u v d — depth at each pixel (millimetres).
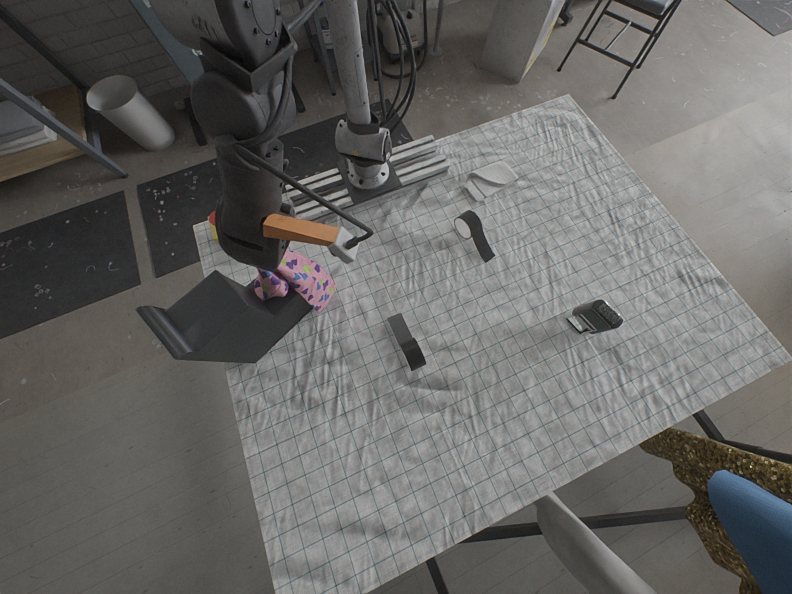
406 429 567
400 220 719
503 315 640
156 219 1596
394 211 727
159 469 1212
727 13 2147
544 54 2014
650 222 714
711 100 1868
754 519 438
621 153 1734
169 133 1739
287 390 592
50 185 1679
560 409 578
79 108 1594
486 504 527
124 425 1267
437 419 573
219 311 430
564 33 2084
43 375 1337
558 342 620
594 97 1881
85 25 1514
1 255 1530
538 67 1973
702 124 1803
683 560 1106
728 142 1756
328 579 493
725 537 772
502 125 816
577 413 575
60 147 1504
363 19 2041
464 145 794
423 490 534
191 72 1449
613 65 1976
